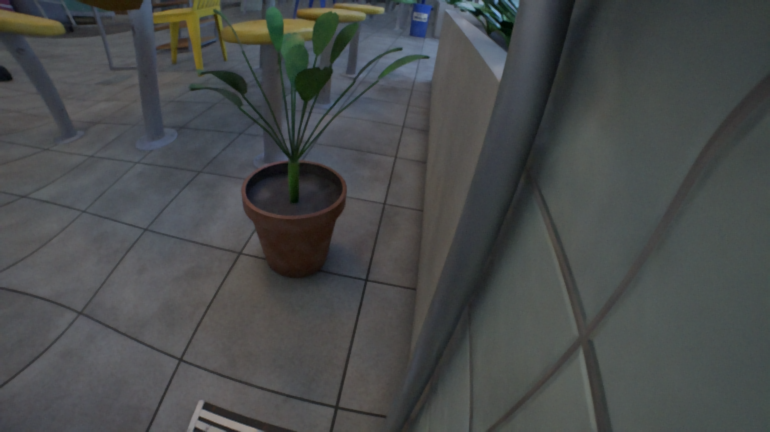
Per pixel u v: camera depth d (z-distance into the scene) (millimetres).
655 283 58
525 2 104
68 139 1108
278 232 629
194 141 1168
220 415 479
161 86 1693
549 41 106
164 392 482
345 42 533
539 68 113
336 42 551
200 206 883
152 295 634
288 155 608
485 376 156
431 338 225
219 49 2519
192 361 545
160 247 743
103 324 545
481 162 151
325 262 791
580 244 97
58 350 478
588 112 99
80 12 4544
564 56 120
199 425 453
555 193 121
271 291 704
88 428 398
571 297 96
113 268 661
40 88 973
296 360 591
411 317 703
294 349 608
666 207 58
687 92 53
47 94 992
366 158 1196
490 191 152
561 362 92
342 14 1197
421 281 685
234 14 5273
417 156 1259
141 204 853
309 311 680
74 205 801
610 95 85
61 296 565
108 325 547
